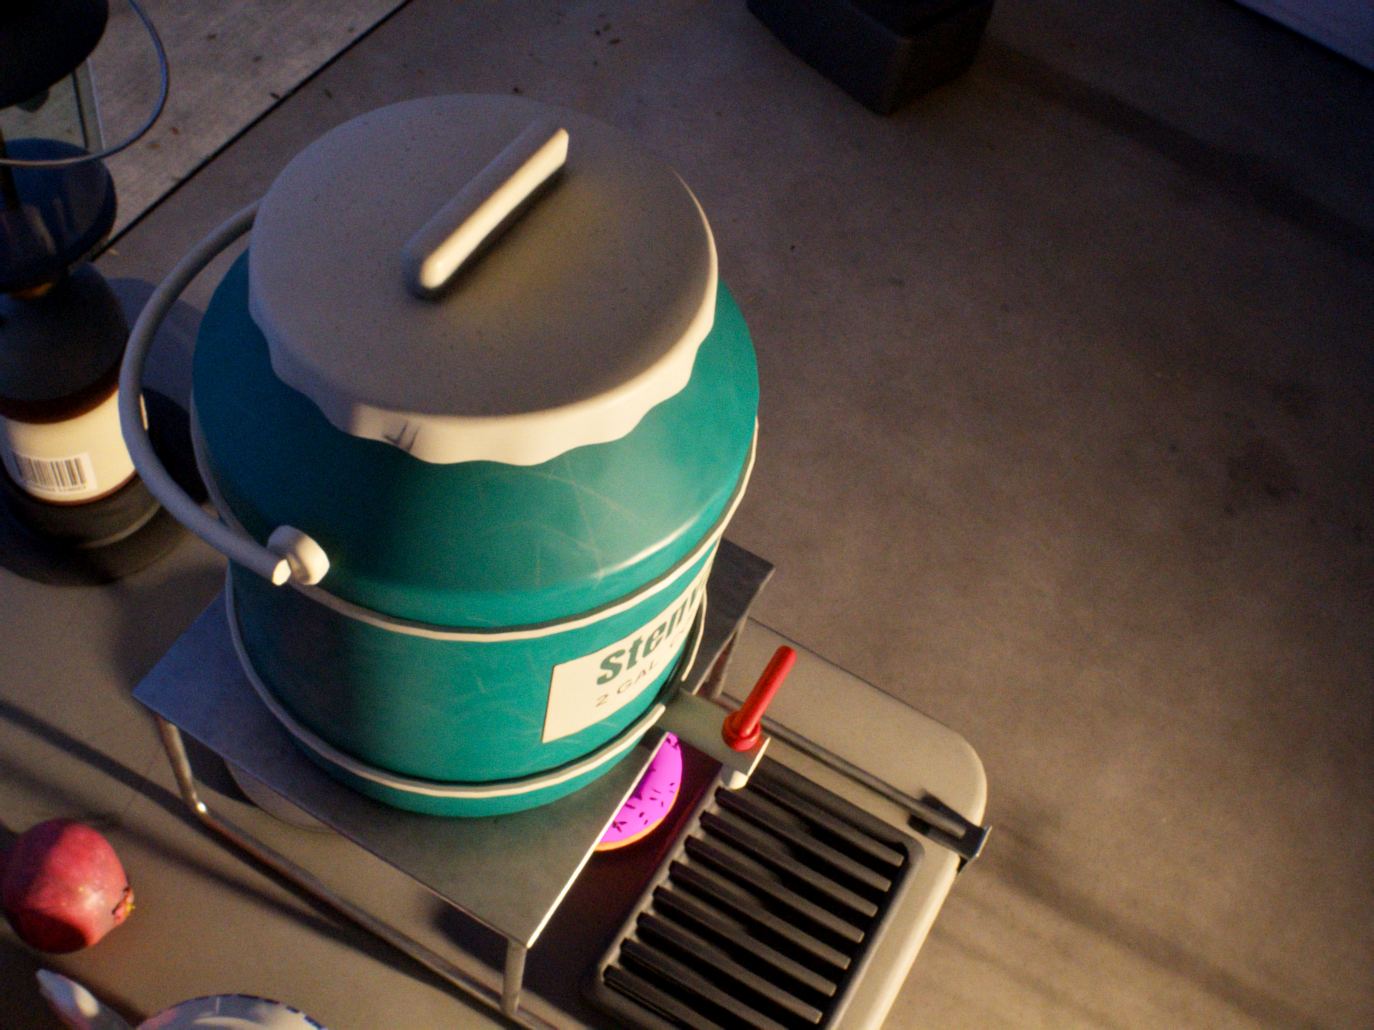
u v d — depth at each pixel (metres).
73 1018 0.662
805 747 0.923
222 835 0.839
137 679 0.886
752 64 2.510
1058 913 1.699
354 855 0.846
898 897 0.862
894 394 2.120
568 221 0.549
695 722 0.710
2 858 0.758
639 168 0.575
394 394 0.496
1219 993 1.667
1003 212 2.390
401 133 0.564
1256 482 2.140
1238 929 1.719
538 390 0.505
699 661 0.783
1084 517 2.047
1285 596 2.025
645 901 0.838
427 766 0.654
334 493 0.527
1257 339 2.321
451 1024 0.799
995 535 2.003
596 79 2.422
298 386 0.517
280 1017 0.700
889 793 0.913
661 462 0.555
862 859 0.890
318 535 0.531
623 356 0.519
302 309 0.510
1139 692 1.894
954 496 2.030
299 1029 0.698
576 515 0.538
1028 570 1.978
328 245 0.524
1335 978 1.698
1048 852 1.743
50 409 0.826
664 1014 0.817
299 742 0.699
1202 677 1.923
